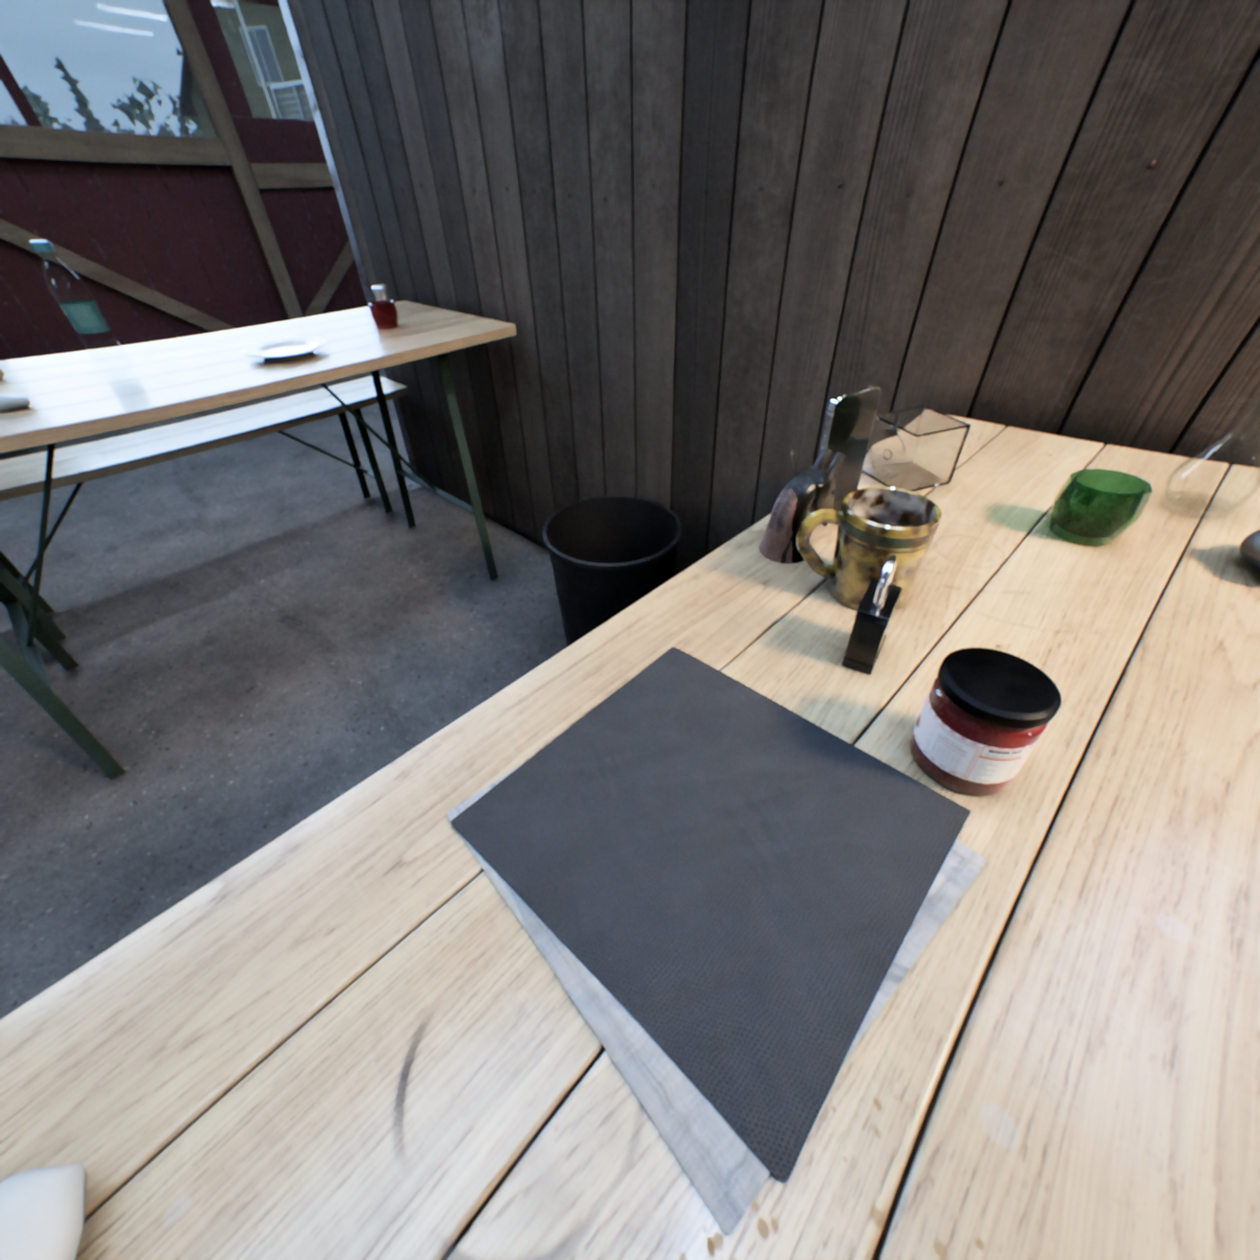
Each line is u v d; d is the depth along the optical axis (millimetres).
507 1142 265
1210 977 309
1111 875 348
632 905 341
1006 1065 281
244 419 1962
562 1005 304
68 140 2962
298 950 332
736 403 1249
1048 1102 271
